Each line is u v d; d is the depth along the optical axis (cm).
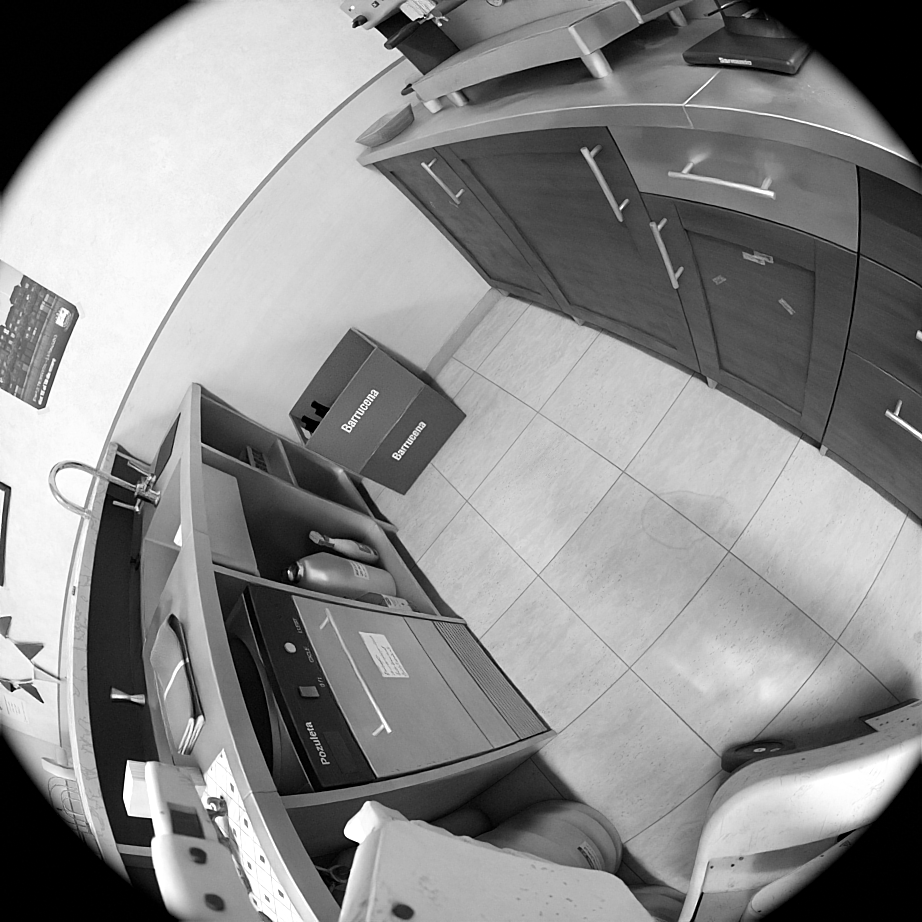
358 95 101.5
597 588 110.7
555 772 93.5
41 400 89.7
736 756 60.5
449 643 110.4
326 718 57.4
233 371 135.1
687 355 101.4
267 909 24.4
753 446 97.3
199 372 127.2
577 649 106.7
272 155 100.6
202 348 123.6
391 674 80.7
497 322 177.5
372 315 155.7
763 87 25.5
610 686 96.8
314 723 54.6
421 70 70.4
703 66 33.1
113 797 41.4
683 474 107.7
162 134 73.7
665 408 118.0
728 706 76.4
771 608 79.9
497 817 94.9
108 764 47.8
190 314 114.9
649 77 38.7
